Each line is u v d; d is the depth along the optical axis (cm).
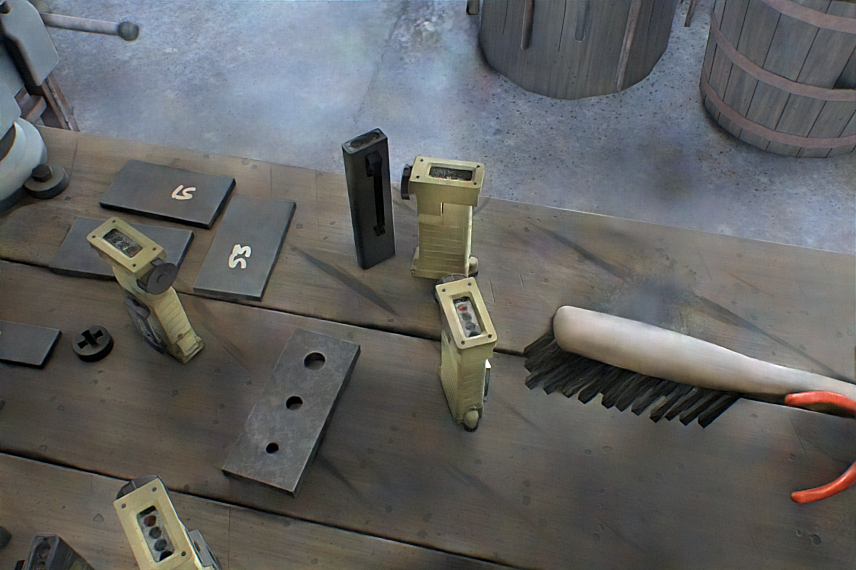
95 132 210.9
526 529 56.0
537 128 209.9
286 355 63.4
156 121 213.2
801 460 58.9
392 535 55.9
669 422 60.8
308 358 63.9
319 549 55.3
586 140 206.9
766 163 201.1
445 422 61.1
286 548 55.3
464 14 240.5
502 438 60.2
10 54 77.4
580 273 69.5
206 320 67.0
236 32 236.4
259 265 69.5
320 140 208.0
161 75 224.8
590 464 58.9
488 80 221.8
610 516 56.5
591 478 58.2
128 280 58.1
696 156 202.9
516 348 65.0
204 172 76.4
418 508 57.0
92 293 68.9
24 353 64.5
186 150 79.4
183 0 246.6
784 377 56.7
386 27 237.1
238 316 67.2
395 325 66.5
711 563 54.4
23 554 55.3
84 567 44.3
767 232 187.4
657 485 57.8
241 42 233.5
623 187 196.7
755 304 67.3
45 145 80.1
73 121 195.8
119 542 55.7
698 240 71.6
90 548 55.5
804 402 55.9
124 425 61.2
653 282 68.8
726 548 55.0
